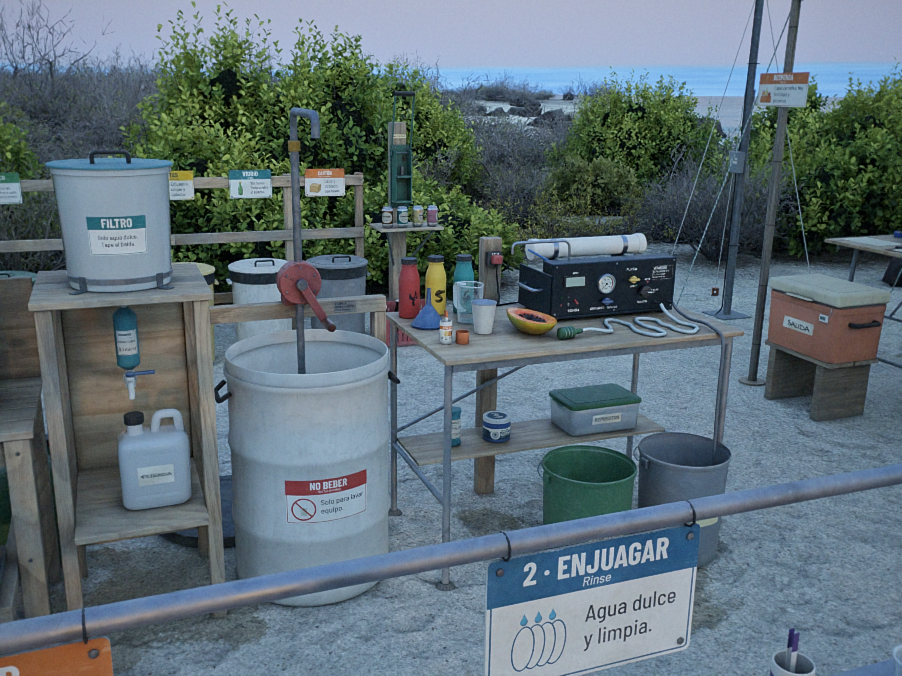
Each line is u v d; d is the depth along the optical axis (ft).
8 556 7.747
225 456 12.208
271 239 17.192
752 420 13.867
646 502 9.535
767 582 9.261
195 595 2.073
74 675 2.029
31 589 7.659
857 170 27.417
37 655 1.985
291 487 8.295
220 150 21.225
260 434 8.235
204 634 8.235
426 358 16.833
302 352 9.050
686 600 2.669
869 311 13.419
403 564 2.245
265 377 8.045
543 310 9.741
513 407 14.271
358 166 26.723
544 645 2.513
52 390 7.389
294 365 9.574
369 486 8.651
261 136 24.653
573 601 2.510
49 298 7.318
